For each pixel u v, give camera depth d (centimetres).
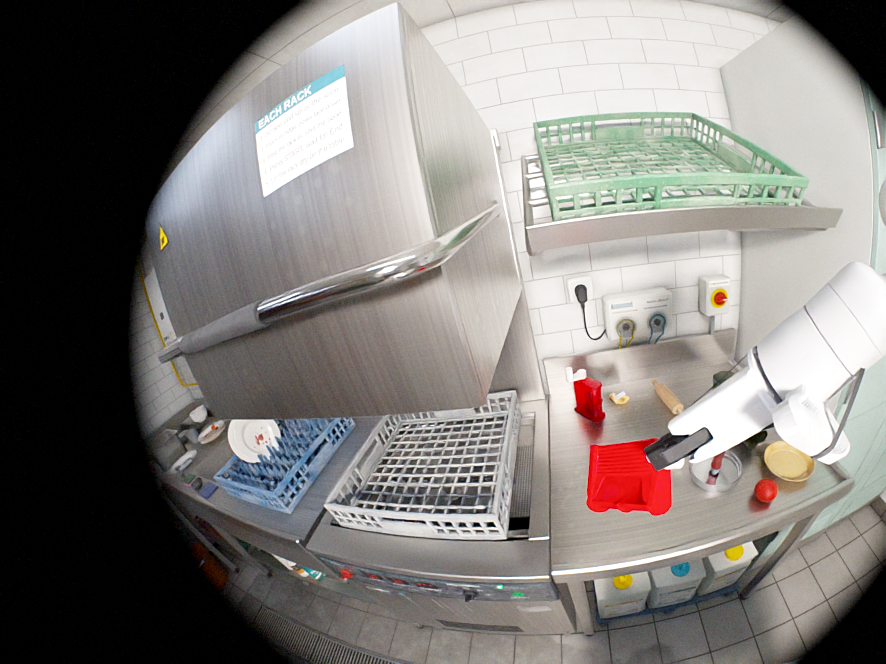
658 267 94.4
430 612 69.4
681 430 23.6
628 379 108.8
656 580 75.1
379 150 22.6
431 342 30.5
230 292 28.0
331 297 21.5
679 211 42.3
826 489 44.7
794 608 62.6
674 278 95.7
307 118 20.3
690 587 73.9
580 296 91.6
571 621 69.0
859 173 33.7
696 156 62.8
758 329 87.8
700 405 22.1
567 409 100.6
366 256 26.8
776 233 68.9
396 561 52.3
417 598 63.1
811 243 55.4
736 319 100.9
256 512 61.7
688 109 72.4
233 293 28.1
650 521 55.2
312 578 90.1
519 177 84.0
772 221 42.9
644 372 107.6
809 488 47.3
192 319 29.7
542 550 53.7
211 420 126.8
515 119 76.5
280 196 23.6
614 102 73.4
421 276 27.7
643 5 56.7
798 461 55.0
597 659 72.2
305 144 21.5
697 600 80.3
